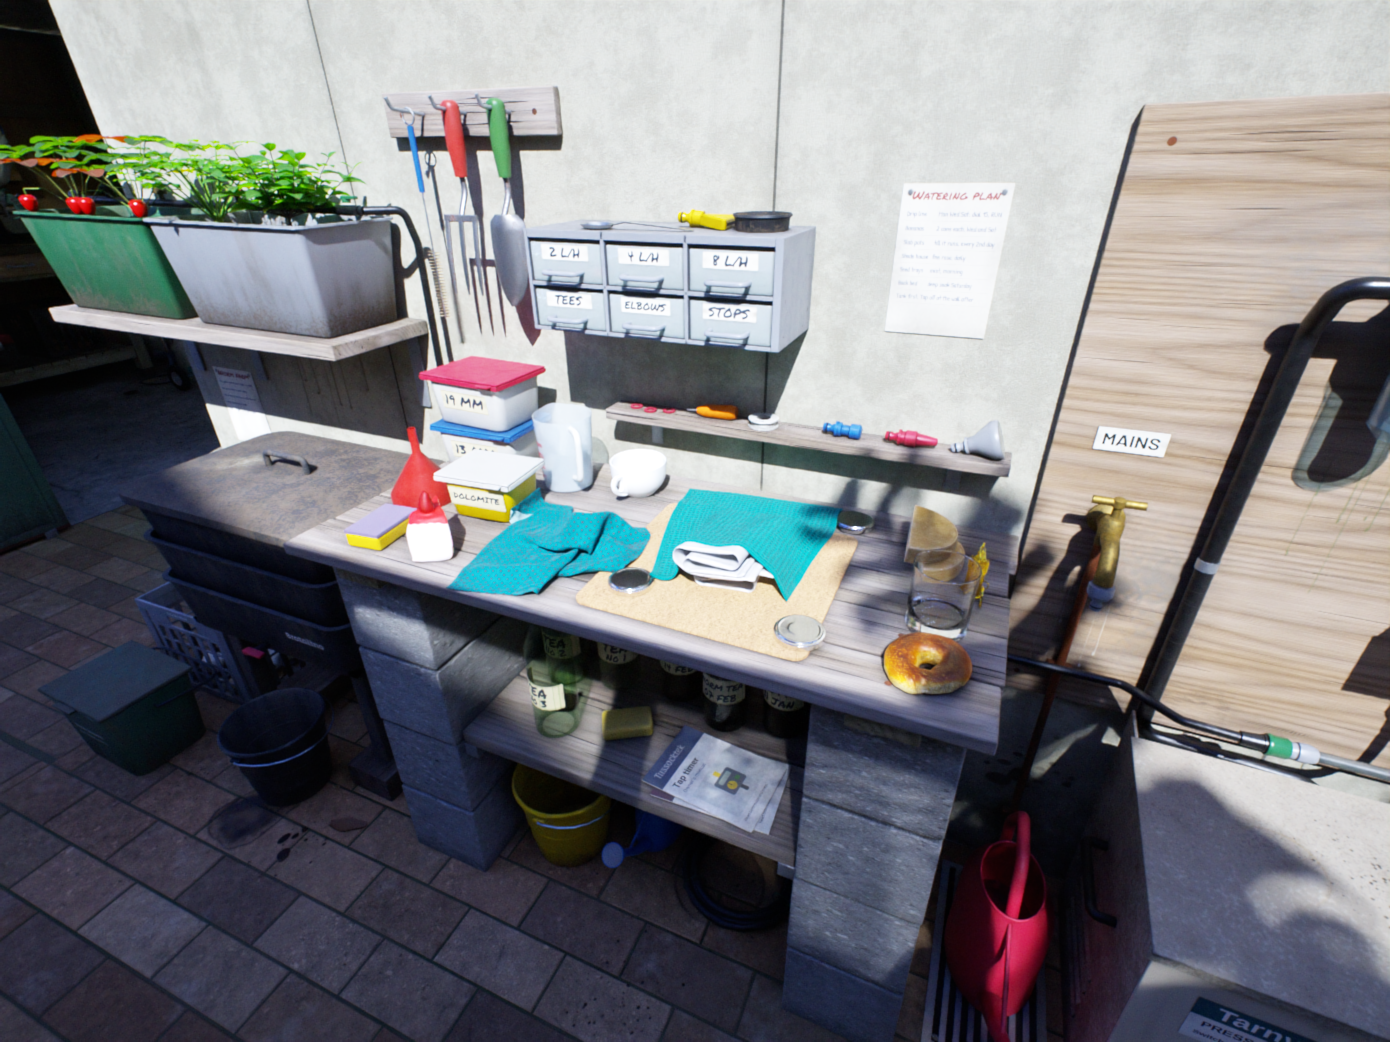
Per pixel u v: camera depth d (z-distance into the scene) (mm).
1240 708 1119
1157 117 840
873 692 804
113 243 1417
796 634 873
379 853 1521
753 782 1175
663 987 1271
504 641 1373
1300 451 932
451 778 1355
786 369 1192
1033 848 1445
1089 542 1097
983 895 1194
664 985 1274
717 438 1310
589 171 1178
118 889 1461
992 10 872
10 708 1942
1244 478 944
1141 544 1067
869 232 1042
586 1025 1219
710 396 1276
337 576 1192
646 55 1059
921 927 1364
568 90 1131
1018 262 981
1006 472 1054
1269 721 1110
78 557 2661
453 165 1201
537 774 1528
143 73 1484
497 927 1372
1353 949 856
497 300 1375
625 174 1154
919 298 1052
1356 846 957
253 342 1355
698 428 1242
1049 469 1071
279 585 1390
